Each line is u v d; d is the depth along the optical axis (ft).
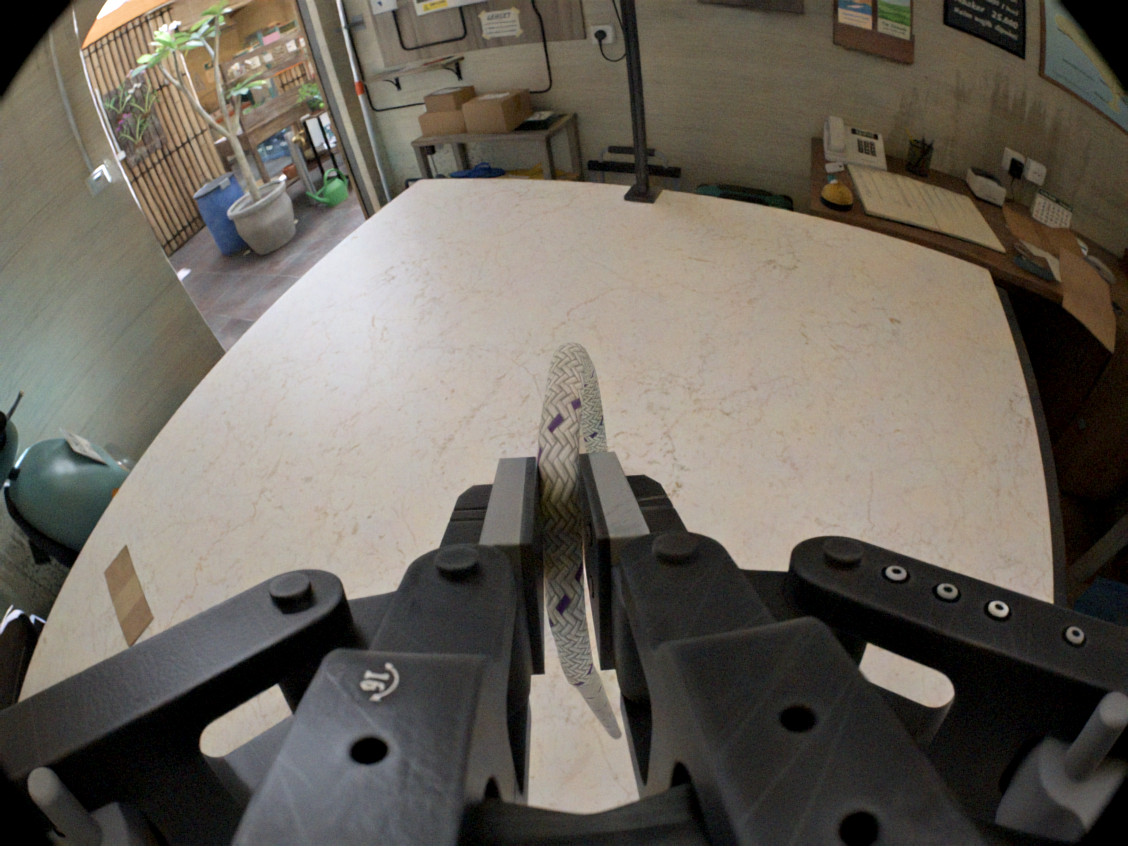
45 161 2.143
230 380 2.434
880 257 2.386
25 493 1.845
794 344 2.028
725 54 3.971
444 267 2.743
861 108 3.752
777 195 4.903
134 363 4.013
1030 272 2.623
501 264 2.671
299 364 2.398
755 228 2.643
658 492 0.278
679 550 0.173
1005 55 2.297
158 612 1.566
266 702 1.333
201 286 9.687
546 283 2.497
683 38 4.001
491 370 2.148
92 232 3.052
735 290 2.295
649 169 5.033
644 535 0.196
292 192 12.475
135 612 1.550
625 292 2.371
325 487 1.872
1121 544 1.774
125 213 3.356
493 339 2.275
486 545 0.195
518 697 0.183
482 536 0.209
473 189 3.414
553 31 4.381
